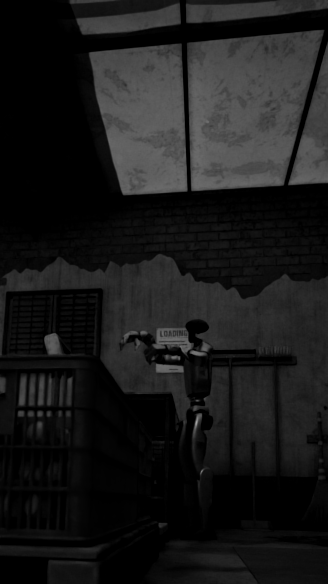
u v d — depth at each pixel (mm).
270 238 4231
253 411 3995
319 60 3036
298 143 3739
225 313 4170
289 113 3483
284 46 2968
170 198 4411
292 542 2591
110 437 979
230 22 2848
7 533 758
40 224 4556
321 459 3806
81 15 2803
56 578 722
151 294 4289
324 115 3458
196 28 2893
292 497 3838
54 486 784
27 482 791
